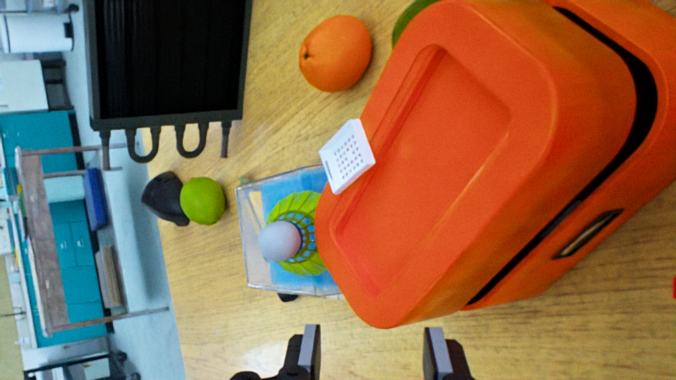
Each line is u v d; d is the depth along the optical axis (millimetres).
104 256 3810
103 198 3823
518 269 290
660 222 264
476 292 294
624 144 228
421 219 279
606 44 234
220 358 868
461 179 252
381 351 482
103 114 603
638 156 228
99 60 571
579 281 306
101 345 6410
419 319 300
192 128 821
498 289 303
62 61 6018
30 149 5724
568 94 199
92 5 540
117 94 601
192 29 601
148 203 922
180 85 616
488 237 243
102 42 569
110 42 565
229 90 645
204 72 617
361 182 310
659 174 245
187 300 980
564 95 198
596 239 284
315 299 571
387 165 296
